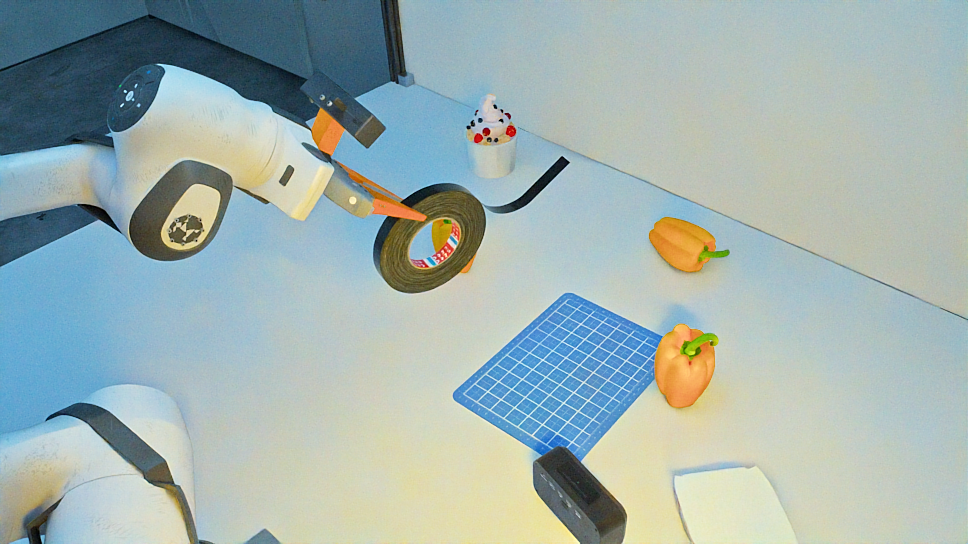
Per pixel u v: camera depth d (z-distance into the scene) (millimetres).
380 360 1245
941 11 1062
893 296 1303
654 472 1062
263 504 1051
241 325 1321
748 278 1354
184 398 1202
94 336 1317
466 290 1364
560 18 1538
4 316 1366
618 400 1157
